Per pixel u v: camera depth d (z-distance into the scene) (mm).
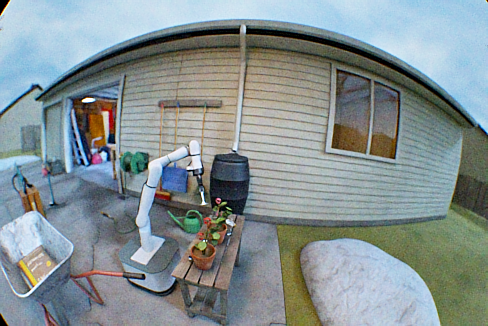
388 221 2153
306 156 2110
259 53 1913
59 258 473
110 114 6843
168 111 2167
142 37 1552
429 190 1952
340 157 2068
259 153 2168
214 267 761
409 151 1901
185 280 643
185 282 674
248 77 1991
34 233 409
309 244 1727
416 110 1752
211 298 839
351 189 2133
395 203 2094
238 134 2064
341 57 1694
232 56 1947
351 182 2114
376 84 1868
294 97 1988
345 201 2177
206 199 2358
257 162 2192
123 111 2236
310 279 1198
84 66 1793
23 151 3179
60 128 2519
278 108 2031
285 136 2089
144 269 857
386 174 2025
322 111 1983
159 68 2053
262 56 1915
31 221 417
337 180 2131
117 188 2682
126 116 2249
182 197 2401
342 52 1562
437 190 1921
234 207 1831
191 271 702
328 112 1976
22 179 832
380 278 821
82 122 4954
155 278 871
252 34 1683
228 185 1744
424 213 2049
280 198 2254
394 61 1316
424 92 1507
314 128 2035
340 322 671
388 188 2059
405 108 1783
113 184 2823
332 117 1958
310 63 1869
